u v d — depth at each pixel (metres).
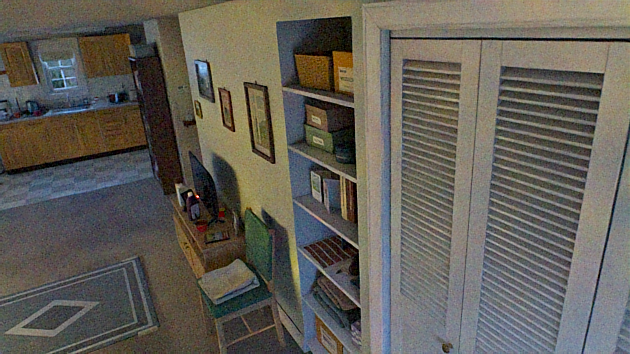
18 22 3.175
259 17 2.186
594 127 0.879
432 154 1.336
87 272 3.850
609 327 0.931
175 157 5.479
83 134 7.181
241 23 2.434
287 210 2.467
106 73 7.340
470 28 1.080
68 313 3.292
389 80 1.419
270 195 2.672
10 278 3.843
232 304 2.527
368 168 1.574
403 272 1.623
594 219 0.908
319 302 2.501
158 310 3.263
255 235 2.685
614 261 0.890
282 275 2.829
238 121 2.909
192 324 3.089
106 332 3.054
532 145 1.003
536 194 1.026
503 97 1.044
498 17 0.960
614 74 0.808
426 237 1.436
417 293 1.557
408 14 1.211
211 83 3.264
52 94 7.291
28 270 3.958
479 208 1.192
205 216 3.541
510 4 0.924
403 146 1.444
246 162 2.962
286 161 2.309
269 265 2.570
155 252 4.134
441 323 1.470
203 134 3.960
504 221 1.128
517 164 1.065
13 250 4.358
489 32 1.033
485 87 1.081
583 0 0.791
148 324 3.110
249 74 2.508
